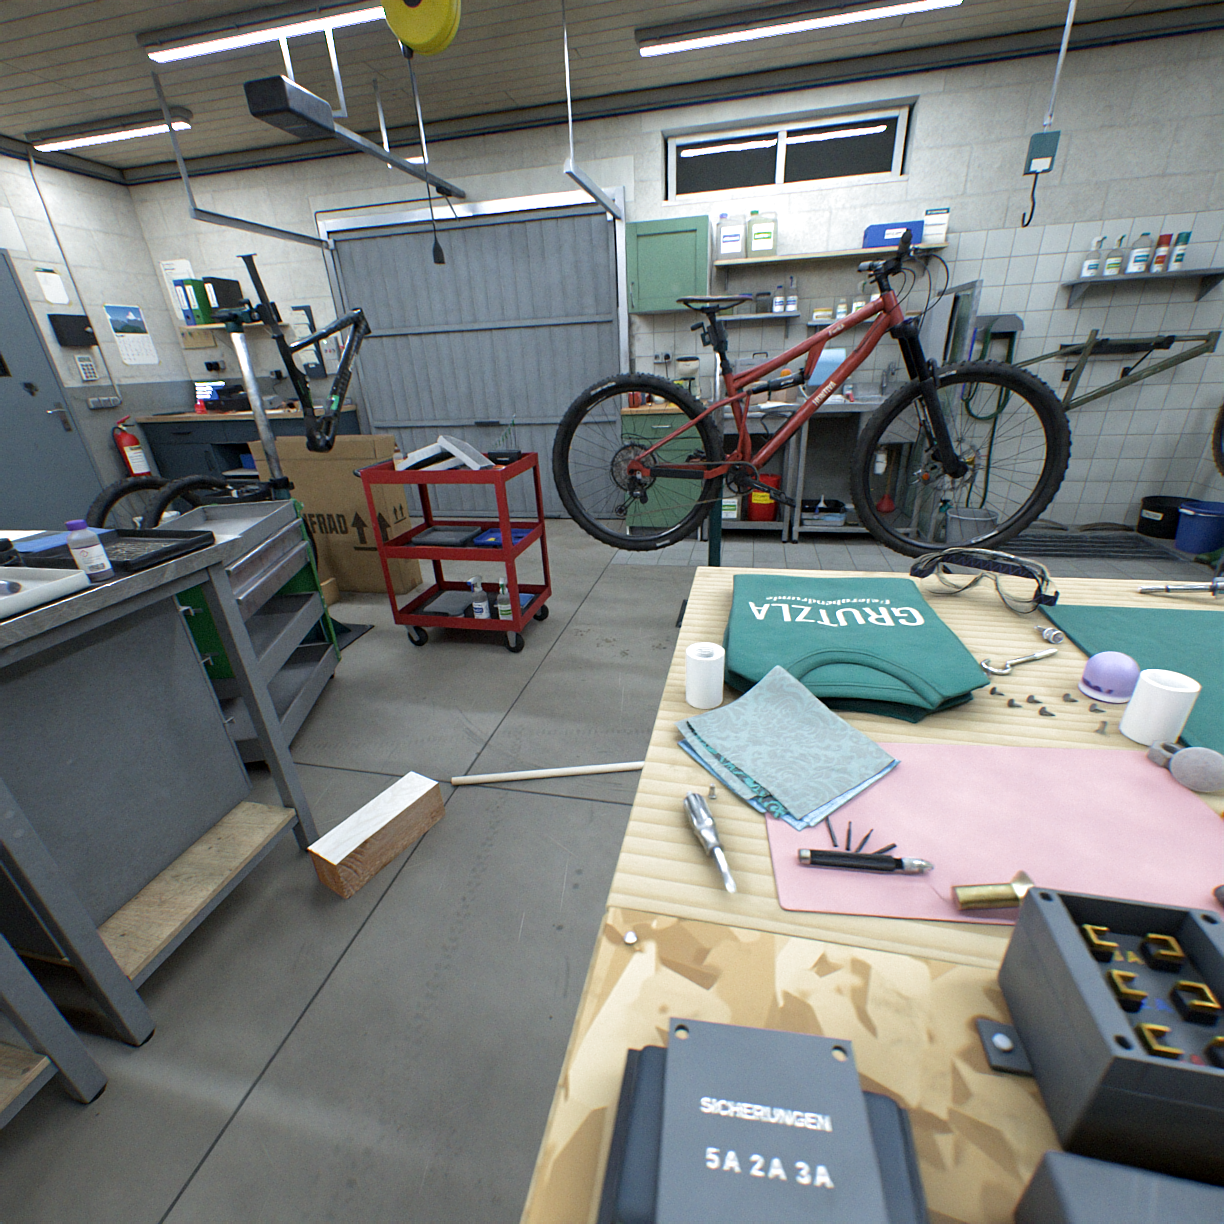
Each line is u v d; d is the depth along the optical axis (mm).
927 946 384
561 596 3241
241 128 3772
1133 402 3647
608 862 1527
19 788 1071
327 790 1839
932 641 698
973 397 3742
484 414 4580
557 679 2407
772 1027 326
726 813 502
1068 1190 217
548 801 1747
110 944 1183
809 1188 223
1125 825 467
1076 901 308
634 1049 299
